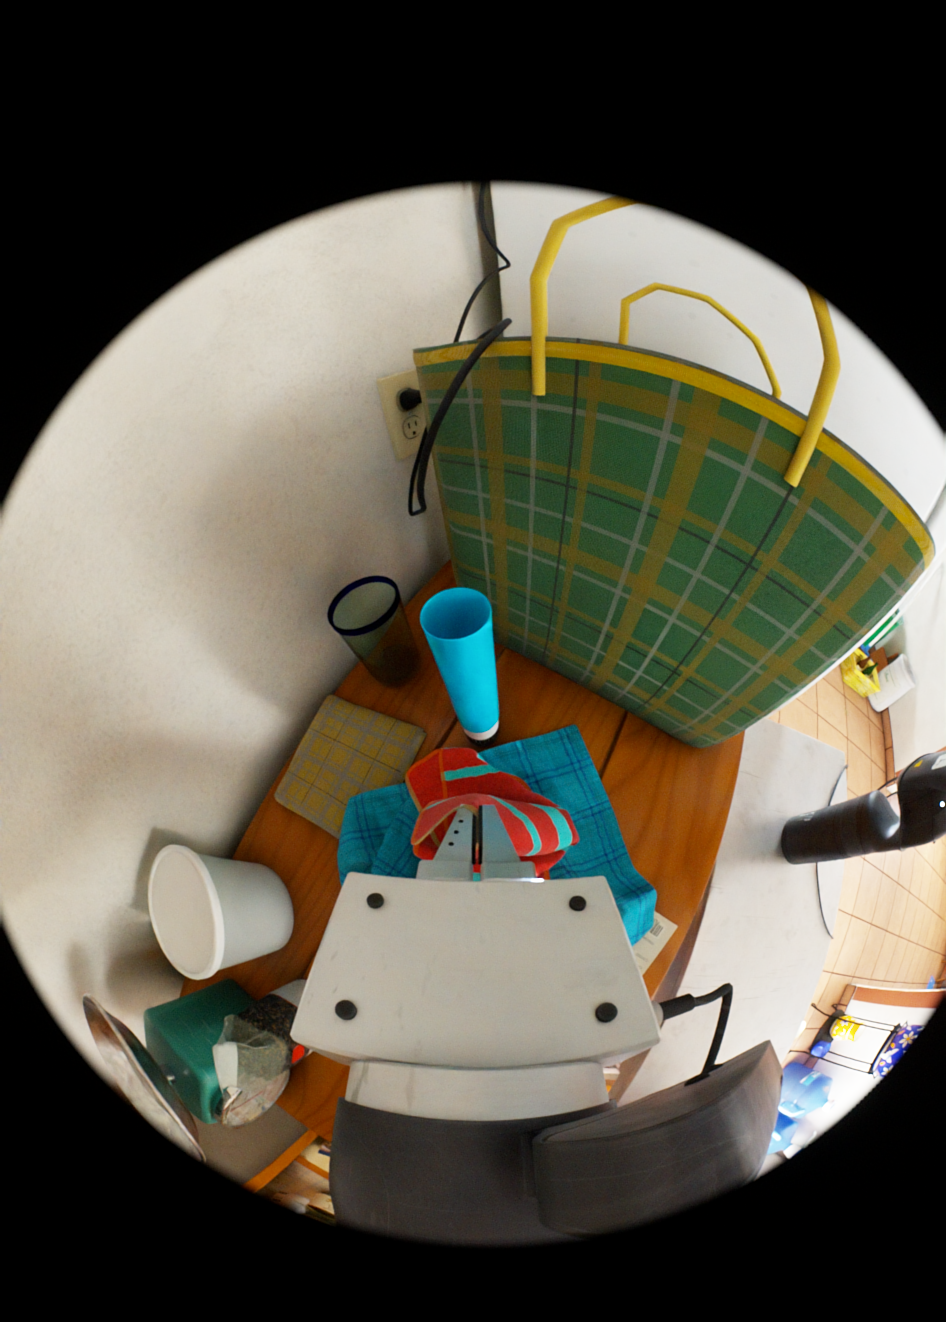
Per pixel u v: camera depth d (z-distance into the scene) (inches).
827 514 2.82
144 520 4.01
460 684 8.16
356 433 8.86
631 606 8.40
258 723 11.83
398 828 10.89
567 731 13.14
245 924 9.90
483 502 8.24
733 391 2.33
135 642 5.41
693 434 3.61
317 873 11.11
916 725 28.73
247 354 3.04
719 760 12.08
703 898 14.46
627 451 4.77
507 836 5.64
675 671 9.28
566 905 3.68
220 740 10.09
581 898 3.70
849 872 31.50
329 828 11.64
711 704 9.28
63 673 3.00
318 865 11.26
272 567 9.34
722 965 11.92
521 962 2.90
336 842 11.68
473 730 11.15
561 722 13.38
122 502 2.99
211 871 10.87
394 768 12.62
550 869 10.35
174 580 5.98
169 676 7.07
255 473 6.57
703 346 4.84
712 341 4.33
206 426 3.94
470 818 6.16
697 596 6.68
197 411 3.30
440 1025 2.13
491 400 5.09
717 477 4.04
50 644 2.30
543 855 10.33
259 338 2.82
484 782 11.59
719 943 12.63
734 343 3.75
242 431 5.12
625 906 9.03
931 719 22.98
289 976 8.98
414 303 5.26
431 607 7.21
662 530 5.89
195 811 9.52
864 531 2.33
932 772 3.47
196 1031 3.94
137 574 4.63
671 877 10.28
